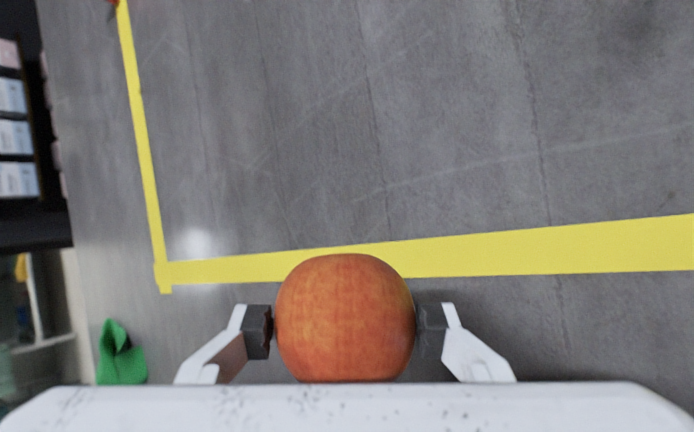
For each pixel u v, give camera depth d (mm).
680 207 188
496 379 126
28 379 3179
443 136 254
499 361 132
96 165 566
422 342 155
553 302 225
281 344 152
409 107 267
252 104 359
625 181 200
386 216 286
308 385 117
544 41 215
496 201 239
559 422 105
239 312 156
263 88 348
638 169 196
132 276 533
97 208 579
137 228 512
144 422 105
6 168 1351
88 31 540
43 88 1533
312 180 325
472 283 252
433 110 257
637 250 199
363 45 283
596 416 106
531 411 108
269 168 354
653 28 188
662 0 185
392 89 273
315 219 327
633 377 206
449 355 150
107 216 561
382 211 287
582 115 208
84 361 2962
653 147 192
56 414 108
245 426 104
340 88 299
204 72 396
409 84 265
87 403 110
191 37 403
